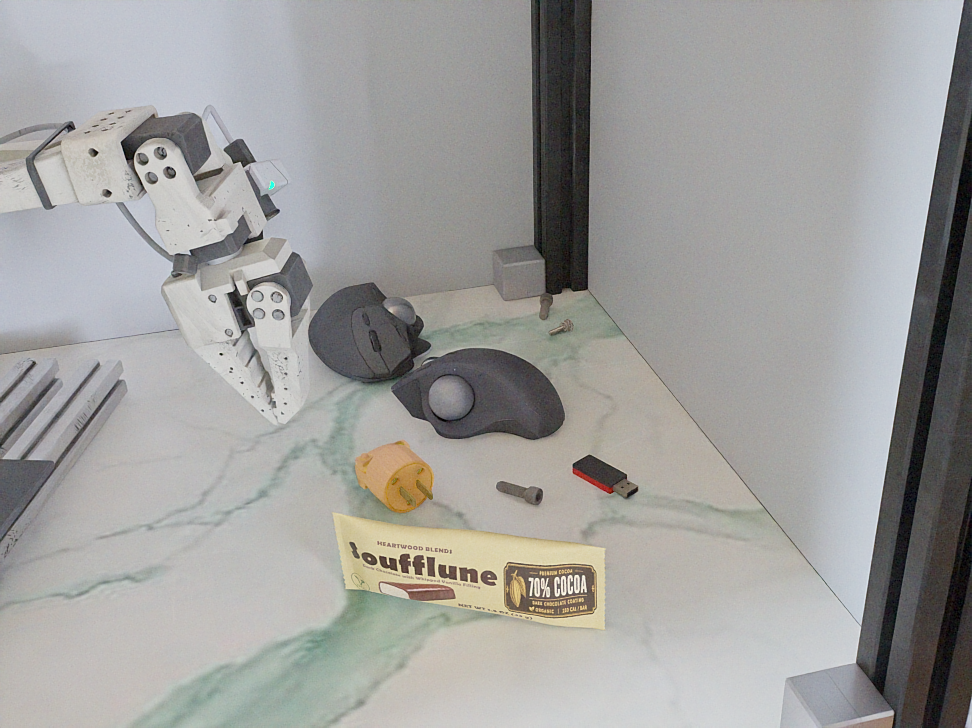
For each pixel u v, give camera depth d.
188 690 0.639
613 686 0.630
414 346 0.973
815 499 0.694
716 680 0.632
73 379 0.885
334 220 1.010
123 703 0.632
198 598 0.705
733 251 0.752
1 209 0.573
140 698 0.635
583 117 0.983
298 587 0.711
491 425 0.846
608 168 0.960
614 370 0.932
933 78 0.525
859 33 0.576
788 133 0.659
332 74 0.952
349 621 0.682
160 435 0.868
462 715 0.616
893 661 0.557
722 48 0.724
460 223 1.042
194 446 0.854
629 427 0.857
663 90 0.824
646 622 0.674
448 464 0.822
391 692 0.632
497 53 0.979
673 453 0.825
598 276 1.028
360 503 0.785
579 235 1.034
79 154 0.553
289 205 0.994
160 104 0.928
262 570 0.726
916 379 0.502
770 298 0.711
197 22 0.907
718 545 0.733
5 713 0.629
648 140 0.865
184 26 0.905
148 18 0.896
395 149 0.995
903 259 0.568
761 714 0.610
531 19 0.971
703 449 0.829
